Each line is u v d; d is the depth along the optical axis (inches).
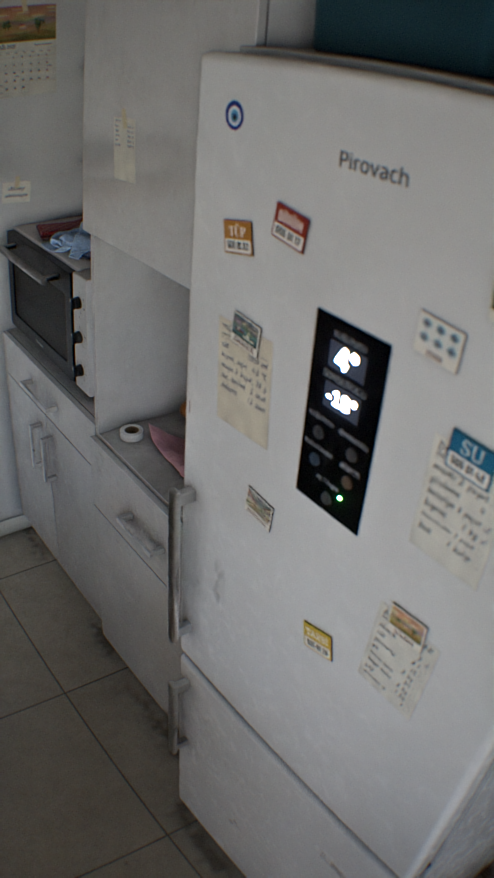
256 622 46.56
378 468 33.40
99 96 55.66
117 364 72.59
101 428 75.04
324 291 33.25
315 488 37.60
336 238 31.63
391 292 29.86
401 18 31.04
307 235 33.12
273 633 45.15
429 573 32.26
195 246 40.94
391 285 29.75
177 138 48.26
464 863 50.87
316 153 31.05
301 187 32.50
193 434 46.75
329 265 32.49
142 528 70.27
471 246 25.82
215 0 40.67
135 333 72.14
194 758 63.21
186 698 60.25
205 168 38.13
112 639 87.94
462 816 38.24
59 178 90.75
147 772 77.15
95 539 85.97
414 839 38.09
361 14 32.80
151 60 48.21
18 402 97.40
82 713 83.78
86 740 80.33
